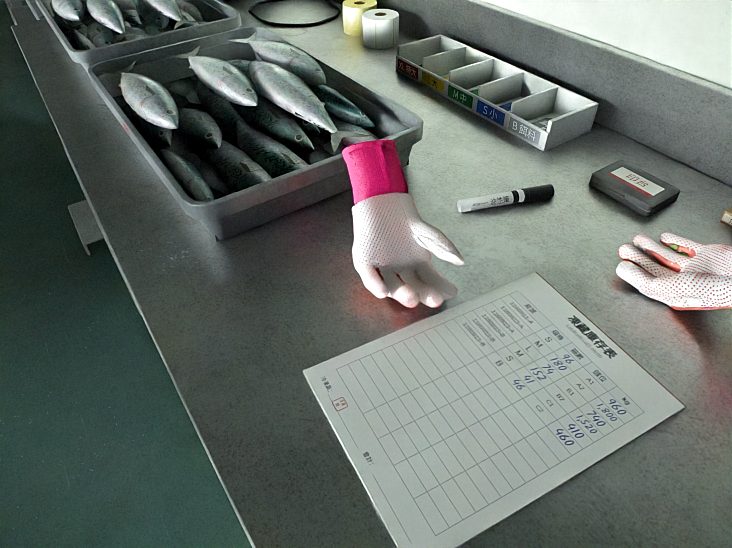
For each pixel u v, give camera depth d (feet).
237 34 3.465
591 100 2.753
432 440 1.506
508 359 1.711
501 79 2.970
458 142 2.778
